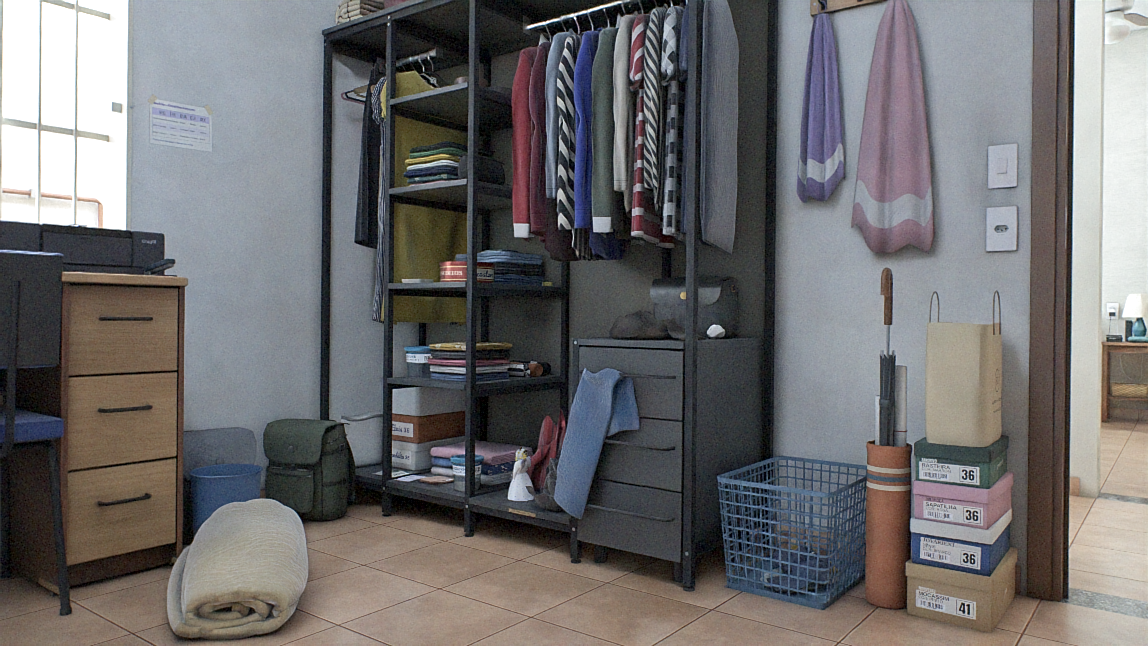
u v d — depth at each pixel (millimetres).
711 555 2477
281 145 3025
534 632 1865
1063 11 2101
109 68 2659
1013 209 2161
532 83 2518
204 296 2795
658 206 2345
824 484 2481
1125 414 5992
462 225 3275
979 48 2224
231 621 1814
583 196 2423
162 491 2264
